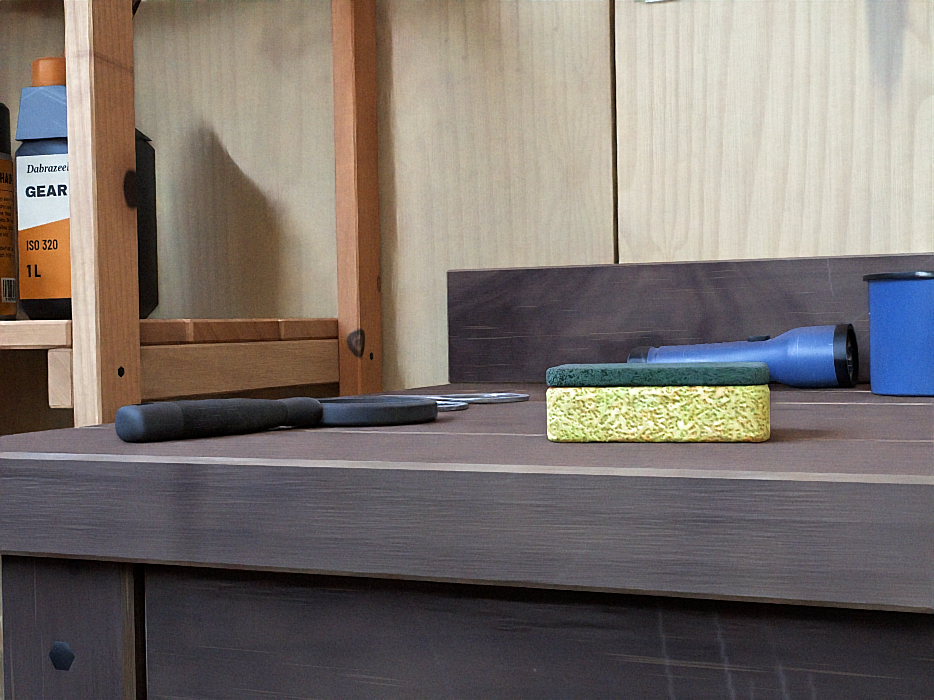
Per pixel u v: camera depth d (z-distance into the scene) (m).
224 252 1.314
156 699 0.609
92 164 0.876
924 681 0.479
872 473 0.455
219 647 0.595
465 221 1.214
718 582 0.471
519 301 1.170
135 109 1.352
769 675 0.500
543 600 0.535
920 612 0.447
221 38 1.310
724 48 1.119
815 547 0.458
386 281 1.246
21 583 0.630
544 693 0.536
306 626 0.578
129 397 0.905
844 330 0.990
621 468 0.486
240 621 0.591
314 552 0.534
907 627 0.481
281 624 0.582
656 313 1.123
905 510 0.446
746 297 1.093
